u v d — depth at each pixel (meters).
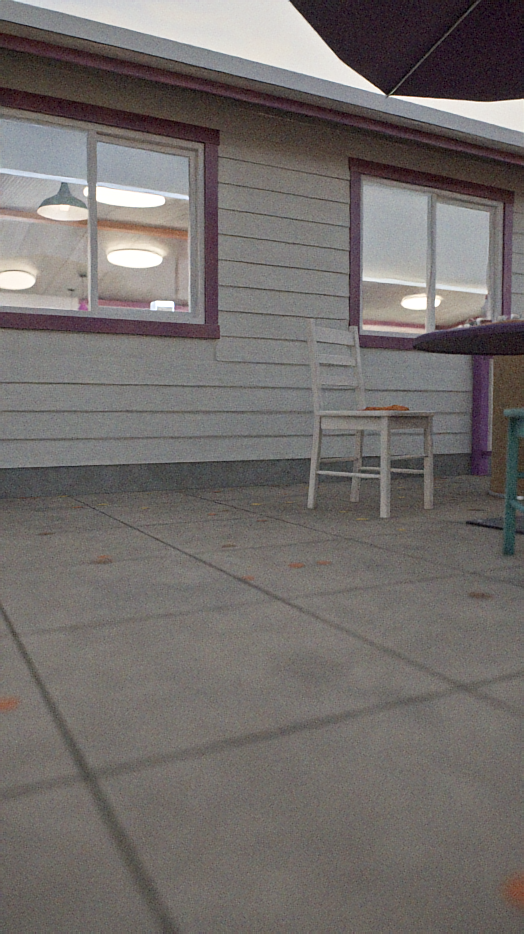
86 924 0.594
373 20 2.890
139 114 3.858
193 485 4.159
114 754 0.899
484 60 3.241
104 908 0.614
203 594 1.707
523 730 0.967
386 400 4.771
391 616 1.521
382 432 2.980
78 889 0.639
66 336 3.774
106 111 3.774
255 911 0.611
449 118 4.286
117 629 1.427
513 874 0.660
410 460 4.900
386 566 2.024
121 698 1.078
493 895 0.631
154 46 3.415
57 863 0.677
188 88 3.639
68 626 1.446
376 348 4.717
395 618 1.506
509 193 5.160
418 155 4.778
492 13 2.995
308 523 2.826
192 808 0.775
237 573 1.934
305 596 1.696
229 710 1.035
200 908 0.615
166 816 0.759
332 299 4.529
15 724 0.985
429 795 0.801
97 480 3.893
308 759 0.887
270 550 2.263
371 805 0.781
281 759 0.887
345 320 4.586
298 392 4.453
